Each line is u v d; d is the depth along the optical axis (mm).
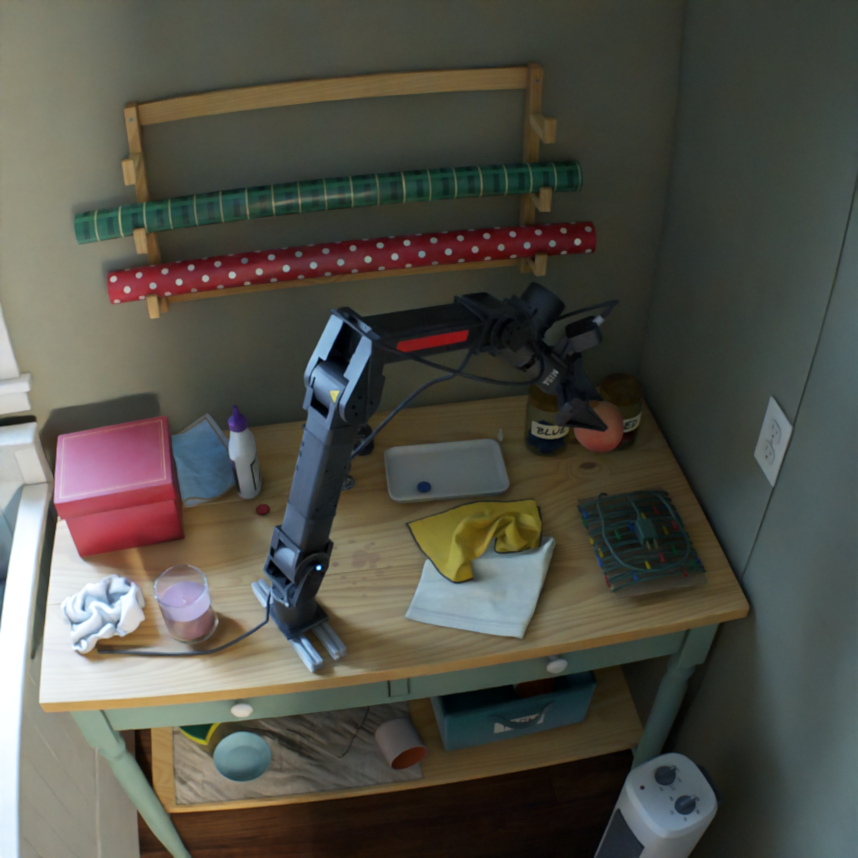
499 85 1304
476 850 1800
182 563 1408
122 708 1290
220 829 1817
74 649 1267
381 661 1279
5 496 1562
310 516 1181
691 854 1669
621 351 1711
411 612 1339
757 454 1287
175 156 1294
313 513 1180
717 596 1362
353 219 1429
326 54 1235
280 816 1852
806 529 1171
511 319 1238
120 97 1207
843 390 1041
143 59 1176
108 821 1537
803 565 1186
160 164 1296
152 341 1504
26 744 1211
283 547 1232
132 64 1177
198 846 1780
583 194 1472
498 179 1321
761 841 1340
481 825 1846
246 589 1373
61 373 1505
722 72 1204
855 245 964
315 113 1296
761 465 1278
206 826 1820
